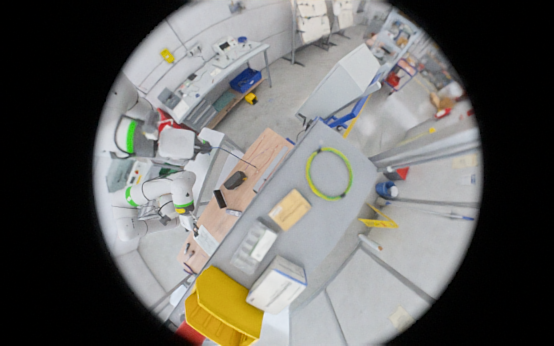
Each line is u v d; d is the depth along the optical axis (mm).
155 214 1223
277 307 183
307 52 2267
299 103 1927
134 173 714
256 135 1817
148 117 117
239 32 1080
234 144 1162
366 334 419
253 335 116
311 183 283
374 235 1356
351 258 1420
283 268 218
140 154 154
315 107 860
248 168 834
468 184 429
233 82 1687
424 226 739
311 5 1072
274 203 287
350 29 2821
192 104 956
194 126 1215
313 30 1495
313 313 1046
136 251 1317
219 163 1741
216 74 1032
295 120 1863
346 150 310
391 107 1984
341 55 2288
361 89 476
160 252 1417
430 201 805
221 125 1860
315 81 2041
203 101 1060
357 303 771
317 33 1594
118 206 219
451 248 372
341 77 488
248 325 135
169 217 321
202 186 854
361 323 544
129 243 1138
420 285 422
